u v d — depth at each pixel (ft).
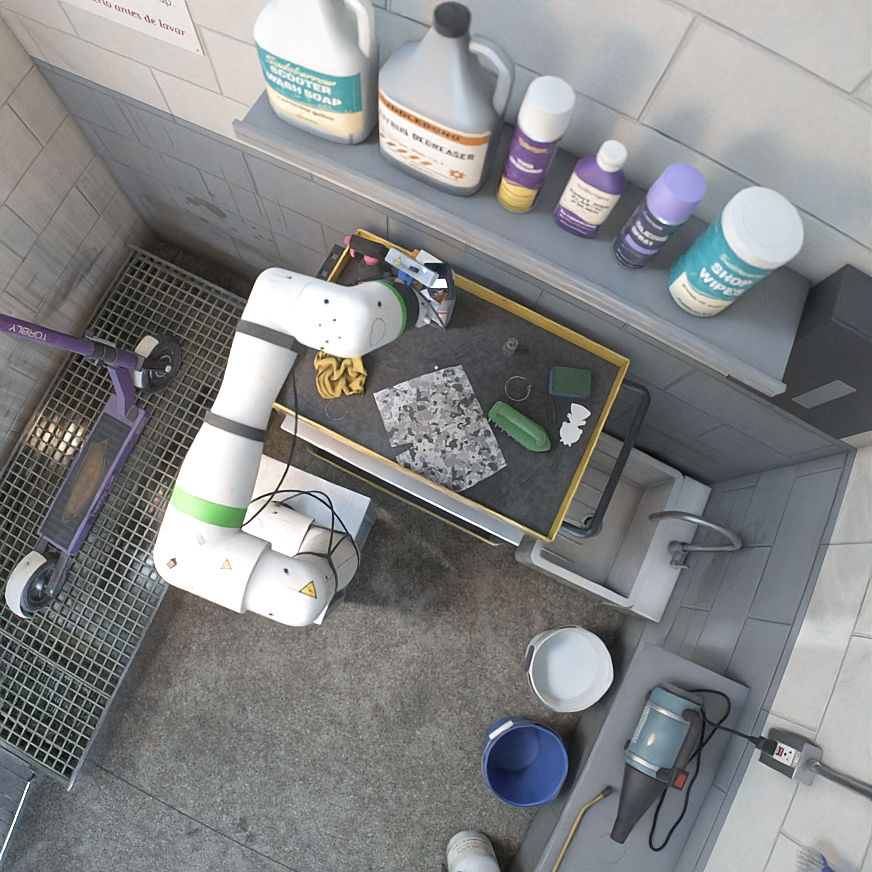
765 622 4.741
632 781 4.011
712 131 2.619
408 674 7.276
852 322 2.831
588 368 5.055
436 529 7.637
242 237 6.627
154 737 6.880
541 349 5.054
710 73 2.346
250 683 7.107
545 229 3.091
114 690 6.221
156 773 6.797
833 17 1.894
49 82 5.035
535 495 4.822
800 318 3.121
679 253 3.129
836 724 3.477
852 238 2.757
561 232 3.095
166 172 5.846
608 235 3.114
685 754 3.764
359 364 4.769
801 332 3.119
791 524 5.042
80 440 6.789
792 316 3.117
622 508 7.764
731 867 3.670
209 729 6.958
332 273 4.869
